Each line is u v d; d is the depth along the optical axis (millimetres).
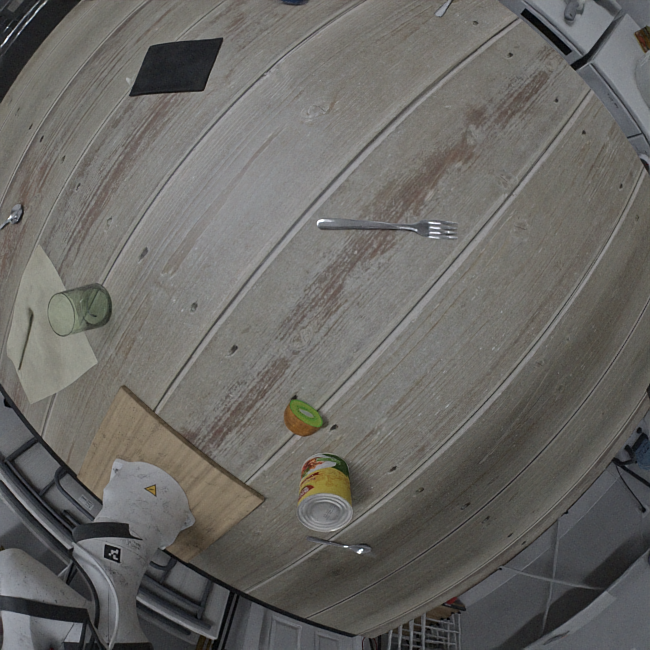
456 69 370
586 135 382
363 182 413
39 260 427
